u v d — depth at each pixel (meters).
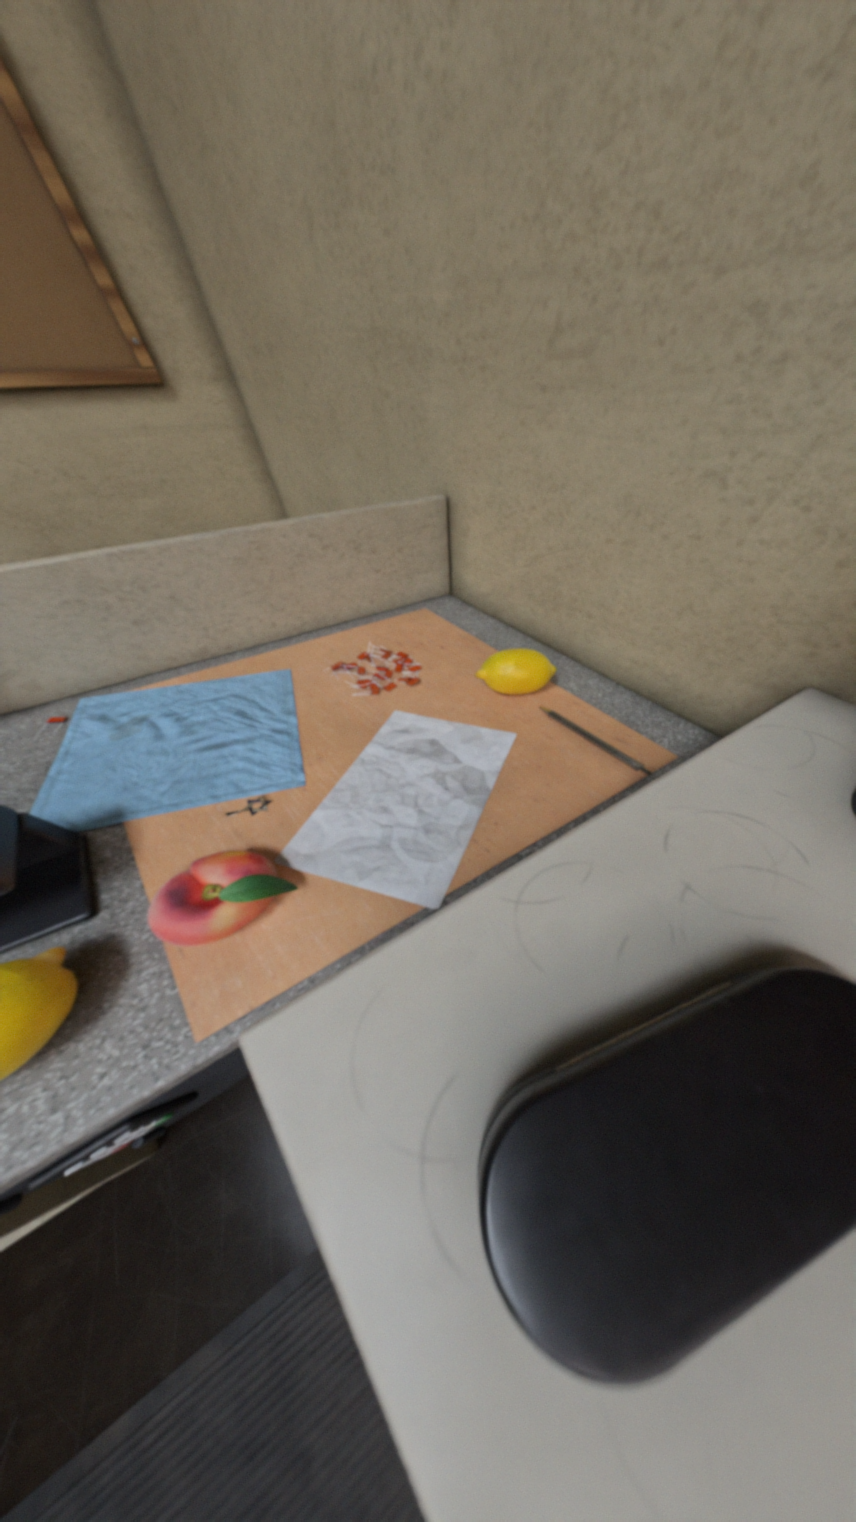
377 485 0.620
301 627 0.536
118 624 0.419
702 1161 0.115
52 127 0.521
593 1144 0.117
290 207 0.434
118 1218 0.650
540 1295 0.099
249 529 0.418
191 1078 0.482
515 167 0.272
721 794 0.242
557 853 0.214
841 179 0.186
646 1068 0.130
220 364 0.755
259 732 0.404
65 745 0.393
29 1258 0.621
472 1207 0.126
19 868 0.293
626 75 0.214
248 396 0.775
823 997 0.144
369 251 0.393
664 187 0.227
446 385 0.416
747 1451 0.099
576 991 0.169
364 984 0.170
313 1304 0.590
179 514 0.892
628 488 0.339
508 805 0.343
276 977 0.250
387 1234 0.123
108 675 0.452
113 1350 0.565
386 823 0.329
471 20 0.246
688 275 0.240
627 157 0.231
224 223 0.531
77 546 0.842
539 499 0.412
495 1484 0.096
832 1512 0.094
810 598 0.288
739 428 0.263
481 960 0.177
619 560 0.384
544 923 0.188
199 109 0.450
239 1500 0.490
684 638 0.380
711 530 0.310
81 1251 0.626
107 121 0.536
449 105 0.279
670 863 0.210
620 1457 0.098
